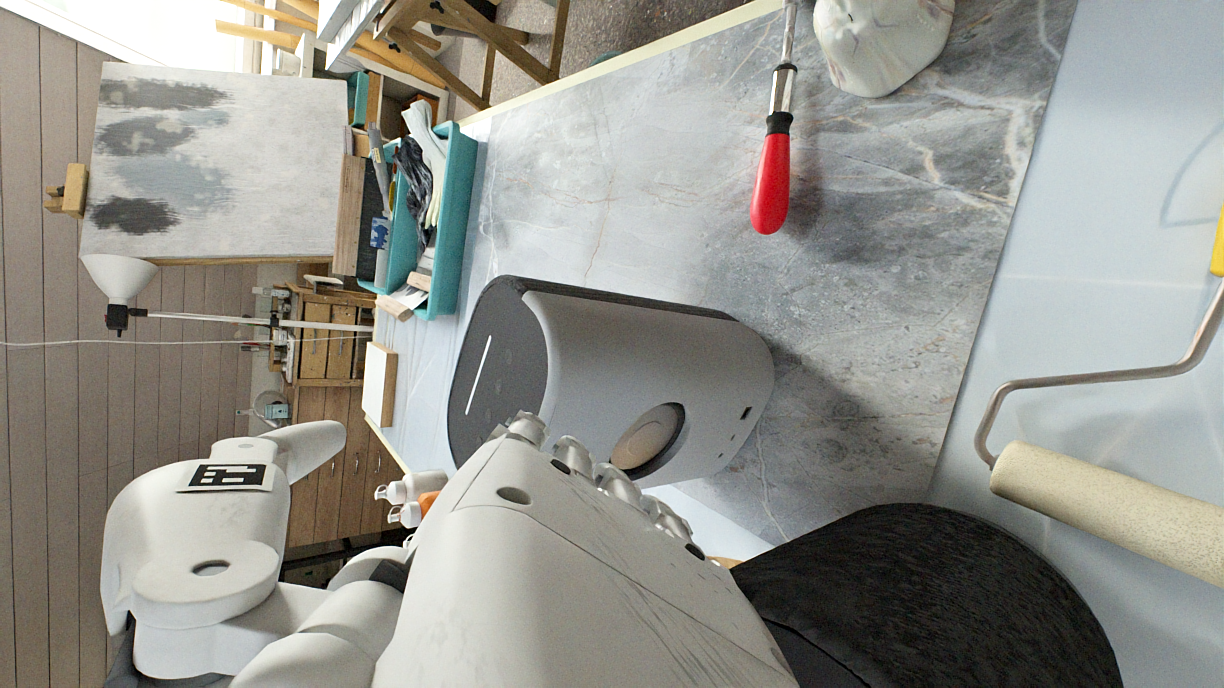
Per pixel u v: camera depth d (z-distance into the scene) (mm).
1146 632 243
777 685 72
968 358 304
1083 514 239
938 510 265
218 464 88
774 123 387
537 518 75
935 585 180
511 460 96
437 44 1954
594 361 268
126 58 2018
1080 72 268
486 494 78
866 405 348
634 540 93
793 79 385
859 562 188
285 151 2012
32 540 2026
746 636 82
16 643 2040
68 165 1735
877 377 343
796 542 226
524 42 2196
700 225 474
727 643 75
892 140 341
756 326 421
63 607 2194
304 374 2416
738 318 436
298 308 2325
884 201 344
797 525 386
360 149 2105
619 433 301
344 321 2473
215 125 1965
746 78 438
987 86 299
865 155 355
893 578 179
